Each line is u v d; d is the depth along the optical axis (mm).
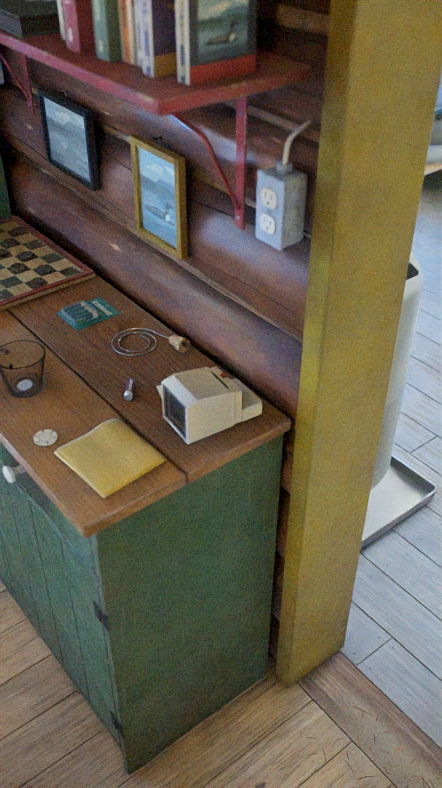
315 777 1655
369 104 1020
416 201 1192
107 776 1653
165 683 1559
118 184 1557
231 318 1456
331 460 1419
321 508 1486
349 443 1430
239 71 995
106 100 1474
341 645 1897
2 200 1969
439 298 3240
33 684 1822
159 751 1691
